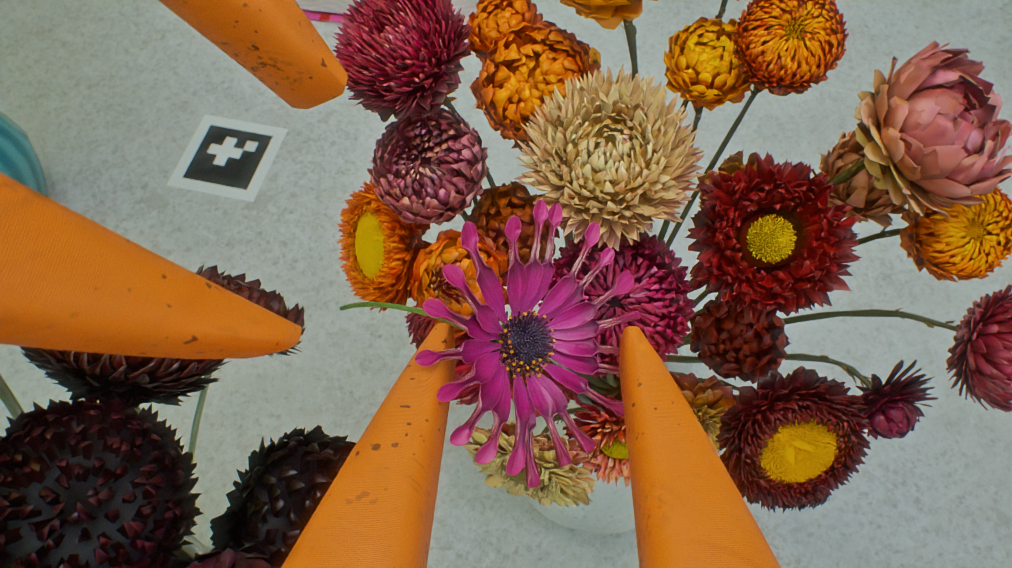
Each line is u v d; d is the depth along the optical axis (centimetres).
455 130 26.4
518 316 19.0
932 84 19.4
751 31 21.0
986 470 46.0
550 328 19.6
